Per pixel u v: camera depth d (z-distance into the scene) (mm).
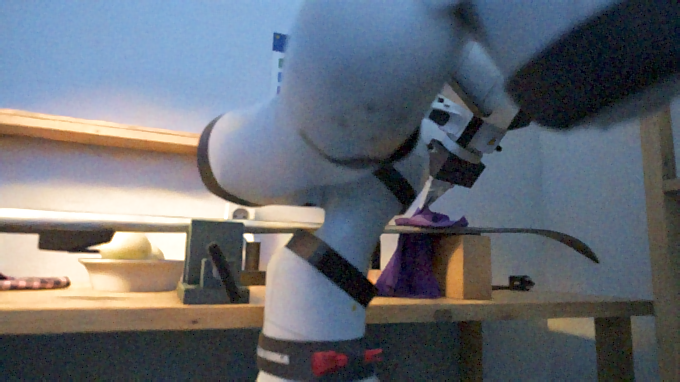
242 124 445
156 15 1049
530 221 1407
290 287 445
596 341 856
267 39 1148
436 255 794
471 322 1205
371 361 442
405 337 1186
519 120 579
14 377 856
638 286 1132
